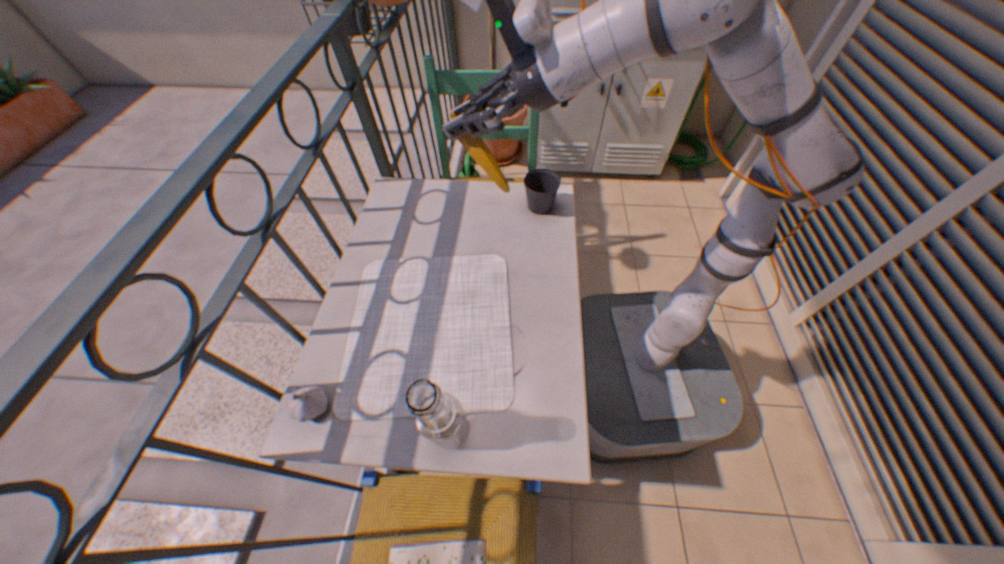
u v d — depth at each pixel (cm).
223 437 121.3
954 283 89.2
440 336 67.1
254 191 197.5
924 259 93.3
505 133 120.8
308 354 65.6
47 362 30.9
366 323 68.9
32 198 196.2
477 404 59.8
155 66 254.1
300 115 241.1
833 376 122.2
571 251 78.9
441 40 163.9
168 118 240.8
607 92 159.1
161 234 40.0
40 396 133.1
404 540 71.1
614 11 34.5
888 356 104.3
